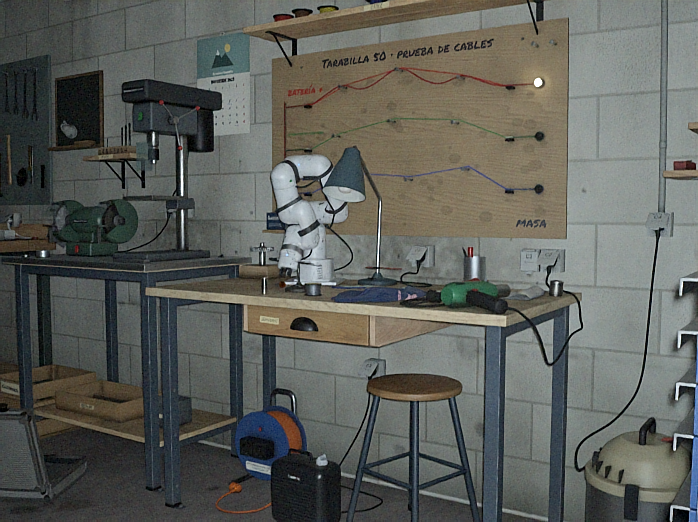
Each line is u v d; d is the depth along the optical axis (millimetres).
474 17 2532
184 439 2899
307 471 2381
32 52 3900
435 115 2608
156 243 3451
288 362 3062
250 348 3170
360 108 2775
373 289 2133
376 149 2747
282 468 2433
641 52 2242
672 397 2250
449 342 2656
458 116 2561
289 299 2213
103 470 2987
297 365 3037
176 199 2923
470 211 2557
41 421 3389
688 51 2168
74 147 3623
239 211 3160
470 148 2543
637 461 1853
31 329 4037
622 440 1932
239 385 3145
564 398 2373
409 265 2727
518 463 2537
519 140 2447
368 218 2783
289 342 3053
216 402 3299
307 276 2658
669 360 2249
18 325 3176
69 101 3724
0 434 2490
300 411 3042
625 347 2320
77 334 3815
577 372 2408
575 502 2434
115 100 3554
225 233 3211
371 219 2776
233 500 2685
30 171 3885
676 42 2185
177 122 2909
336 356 2928
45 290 3862
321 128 2876
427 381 2376
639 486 1813
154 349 2745
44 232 3889
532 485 2513
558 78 2363
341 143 2830
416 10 2521
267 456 2713
